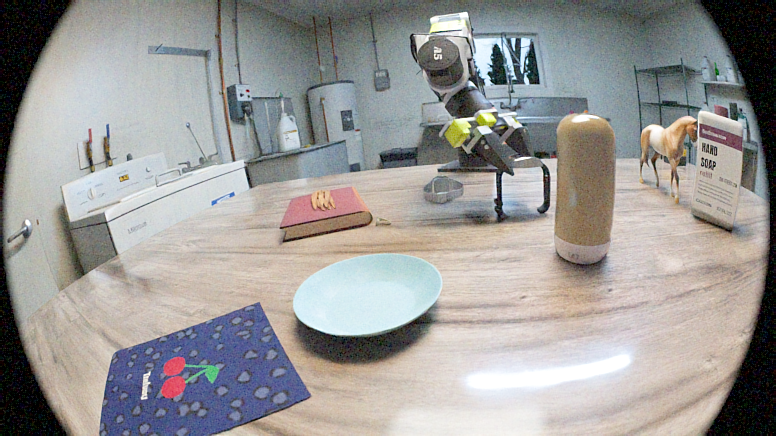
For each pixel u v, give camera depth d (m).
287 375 0.166
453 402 0.135
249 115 2.065
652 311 0.146
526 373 0.141
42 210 0.565
